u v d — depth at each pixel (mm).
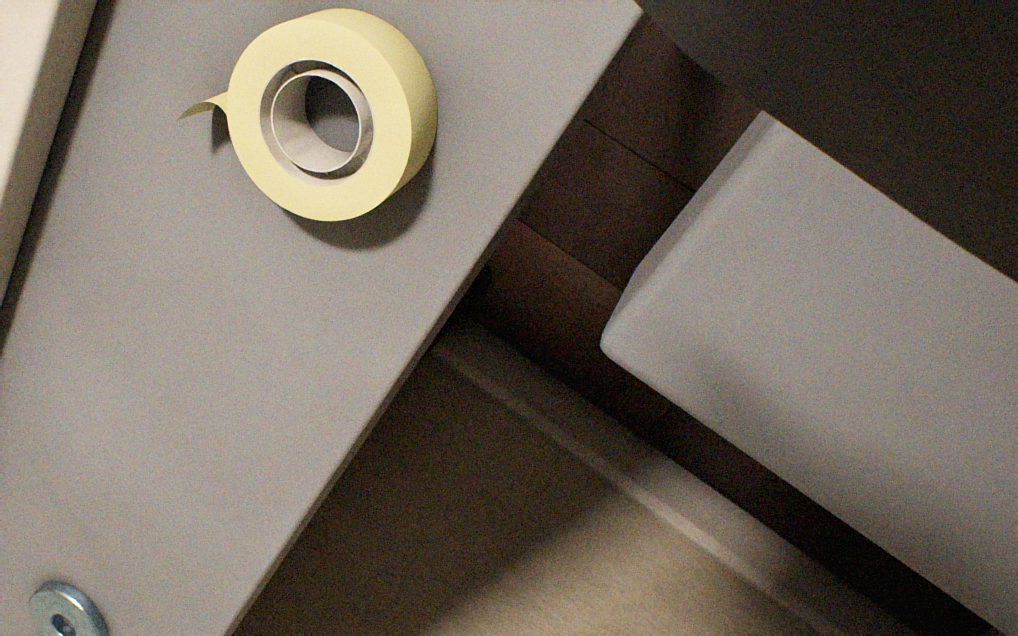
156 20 293
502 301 1177
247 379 331
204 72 293
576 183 1080
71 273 351
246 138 271
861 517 148
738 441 153
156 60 299
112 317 349
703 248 144
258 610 776
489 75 253
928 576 147
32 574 433
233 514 359
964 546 143
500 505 989
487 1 246
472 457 1027
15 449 405
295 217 297
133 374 355
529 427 1108
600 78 242
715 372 150
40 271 358
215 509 362
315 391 319
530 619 888
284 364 321
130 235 331
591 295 1121
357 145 256
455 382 1115
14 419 397
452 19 252
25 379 385
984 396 134
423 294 286
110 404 367
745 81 57
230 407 339
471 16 249
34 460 402
